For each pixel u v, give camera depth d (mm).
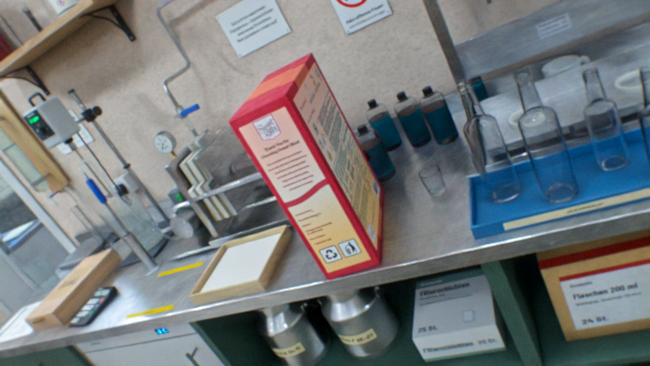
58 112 1537
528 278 1304
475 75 1186
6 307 2836
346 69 1476
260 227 1332
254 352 1477
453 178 1121
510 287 959
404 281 1551
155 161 1889
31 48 1496
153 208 2011
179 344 1385
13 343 1616
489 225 867
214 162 1348
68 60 1731
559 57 1279
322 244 967
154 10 1534
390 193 1211
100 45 1660
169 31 1498
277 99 823
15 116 1933
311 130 877
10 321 1835
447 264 908
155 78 1676
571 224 801
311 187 902
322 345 1434
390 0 1332
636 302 984
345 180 962
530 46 1116
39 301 1871
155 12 1537
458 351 1183
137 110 1774
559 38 1090
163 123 1776
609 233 784
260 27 1468
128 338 1442
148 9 1538
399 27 1366
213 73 1605
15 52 1521
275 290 1085
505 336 1179
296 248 1207
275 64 1529
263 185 1496
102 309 1486
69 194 2134
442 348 1190
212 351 1361
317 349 1420
